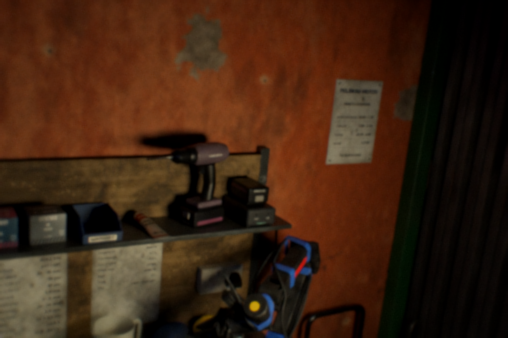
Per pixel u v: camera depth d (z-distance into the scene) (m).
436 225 2.103
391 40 1.965
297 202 1.942
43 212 1.373
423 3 1.995
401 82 2.040
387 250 2.235
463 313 2.020
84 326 1.623
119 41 1.496
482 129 1.910
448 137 2.067
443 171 2.101
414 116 2.100
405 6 1.957
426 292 2.161
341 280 2.149
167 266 1.709
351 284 2.182
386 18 1.929
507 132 1.876
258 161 1.777
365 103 1.976
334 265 2.110
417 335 2.109
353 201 2.073
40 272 1.516
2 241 1.321
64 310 1.579
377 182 2.110
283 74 1.779
